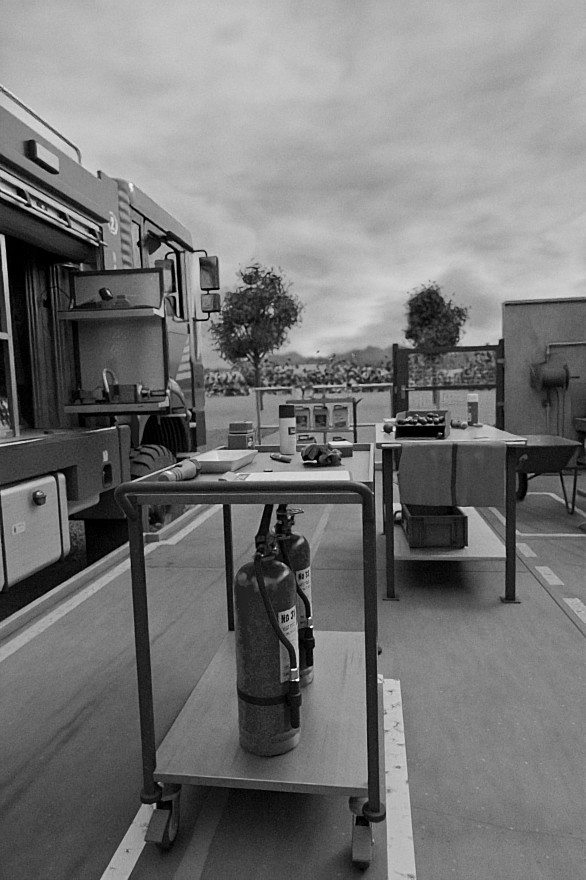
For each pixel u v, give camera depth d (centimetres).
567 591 289.0
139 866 129.2
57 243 350.2
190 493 123.2
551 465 451.0
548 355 678.0
